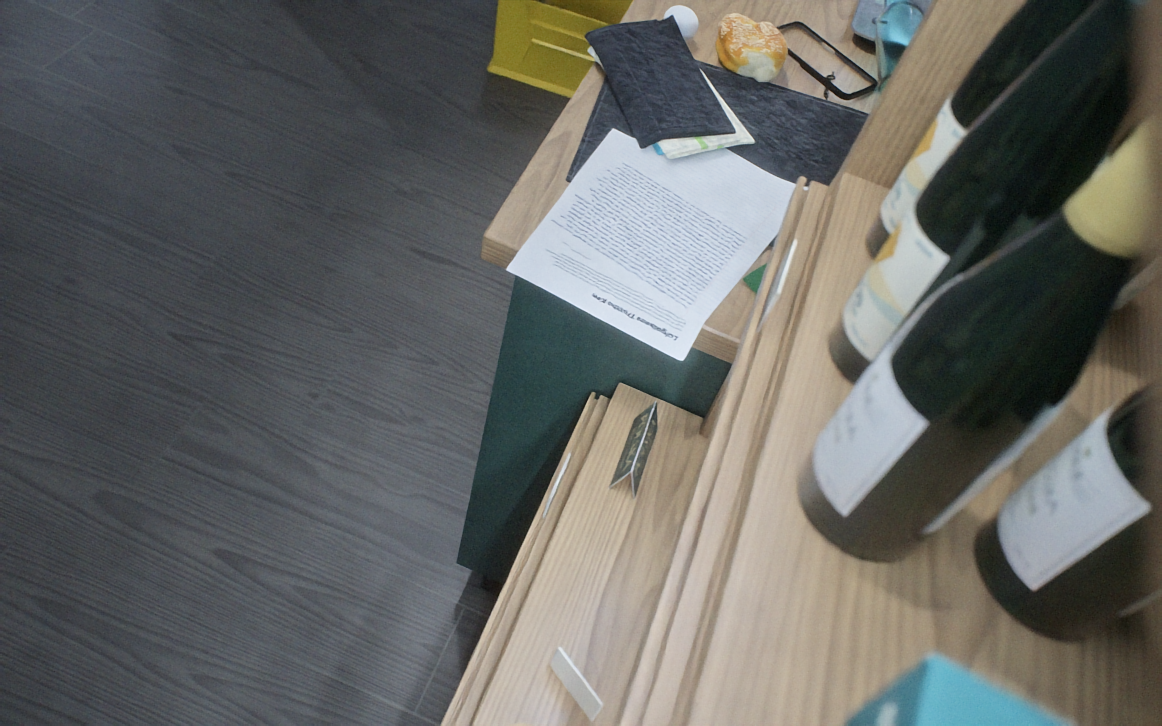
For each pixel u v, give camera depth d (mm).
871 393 492
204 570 1660
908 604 544
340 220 2217
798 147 1223
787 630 520
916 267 556
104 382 1846
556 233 1052
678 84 1218
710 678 495
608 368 1122
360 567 1714
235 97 2401
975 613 549
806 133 1244
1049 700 525
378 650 1632
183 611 1612
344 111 2448
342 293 2086
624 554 984
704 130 1171
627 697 525
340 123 2418
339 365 1969
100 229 2069
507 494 1422
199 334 1952
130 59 2411
